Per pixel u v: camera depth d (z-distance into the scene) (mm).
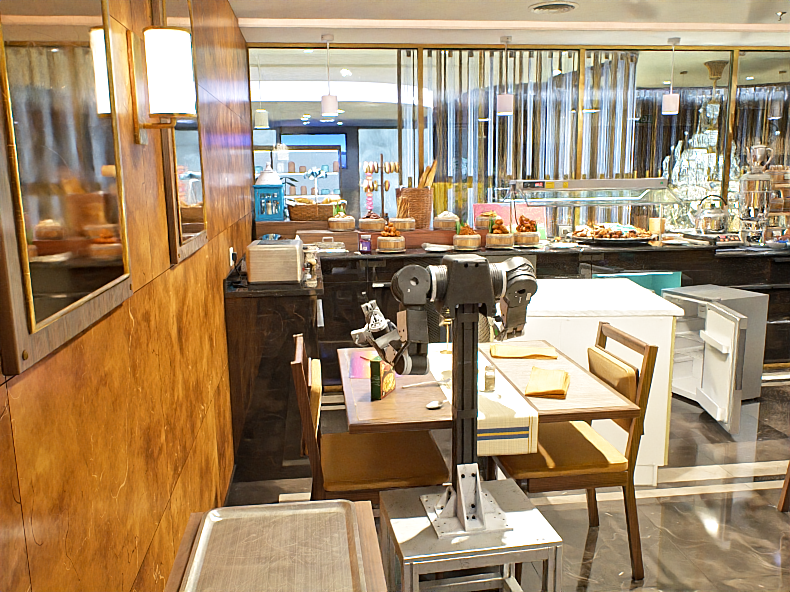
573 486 2445
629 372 2444
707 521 2974
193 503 2278
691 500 3162
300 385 2270
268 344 3306
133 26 1710
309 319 3308
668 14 4426
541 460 2454
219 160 3262
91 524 1263
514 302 1986
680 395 4612
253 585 1289
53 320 1035
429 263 4651
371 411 2166
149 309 1768
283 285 3286
